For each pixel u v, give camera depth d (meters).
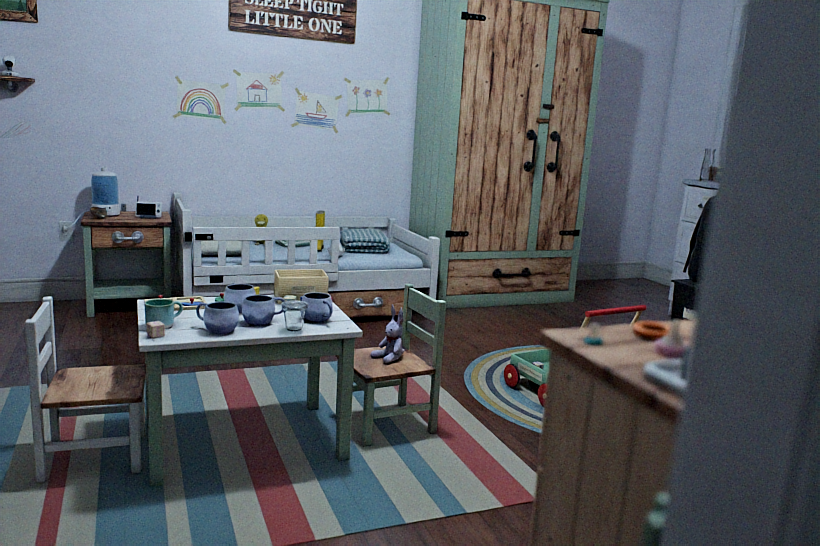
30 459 2.285
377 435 2.606
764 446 0.655
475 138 4.230
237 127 4.268
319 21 4.288
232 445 2.461
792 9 0.615
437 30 4.282
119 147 4.046
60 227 4.022
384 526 2.030
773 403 0.645
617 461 1.089
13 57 3.675
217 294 3.659
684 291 3.914
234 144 4.284
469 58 4.096
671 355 1.154
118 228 3.772
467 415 2.831
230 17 4.093
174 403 2.778
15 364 3.088
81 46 3.856
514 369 3.121
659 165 5.545
